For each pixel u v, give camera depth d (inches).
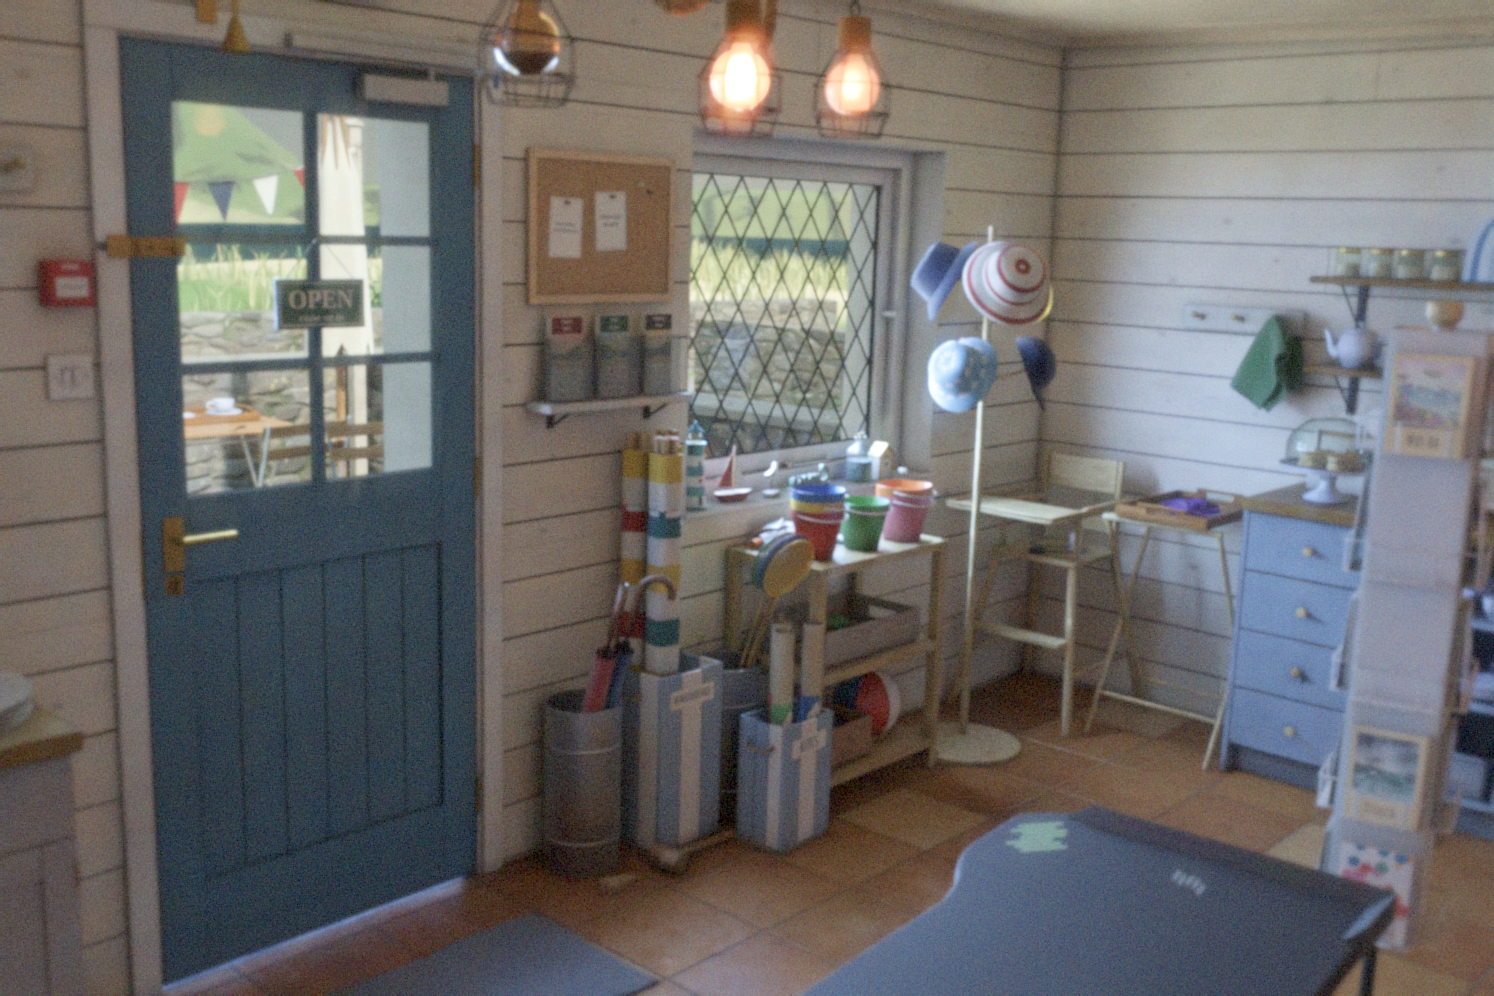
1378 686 96.62
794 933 138.73
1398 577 95.02
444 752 143.71
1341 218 184.31
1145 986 72.70
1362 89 180.77
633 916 141.12
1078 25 190.83
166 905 124.07
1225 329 195.43
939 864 154.86
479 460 141.62
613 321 148.96
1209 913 80.81
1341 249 178.47
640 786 154.81
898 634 175.64
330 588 131.94
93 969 120.09
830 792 173.76
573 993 126.23
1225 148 193.42
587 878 148.97
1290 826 167.89
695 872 151.16
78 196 110.15
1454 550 93.08
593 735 146.38
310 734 132.64
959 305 197.56
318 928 135.81
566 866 148.85
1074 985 72.58
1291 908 81.73
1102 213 206.62
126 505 115.74
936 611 178.91
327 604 131.95
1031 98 203.10
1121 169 203.86
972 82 192.29
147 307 115.29
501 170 137.74
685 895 145.89
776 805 155.40
